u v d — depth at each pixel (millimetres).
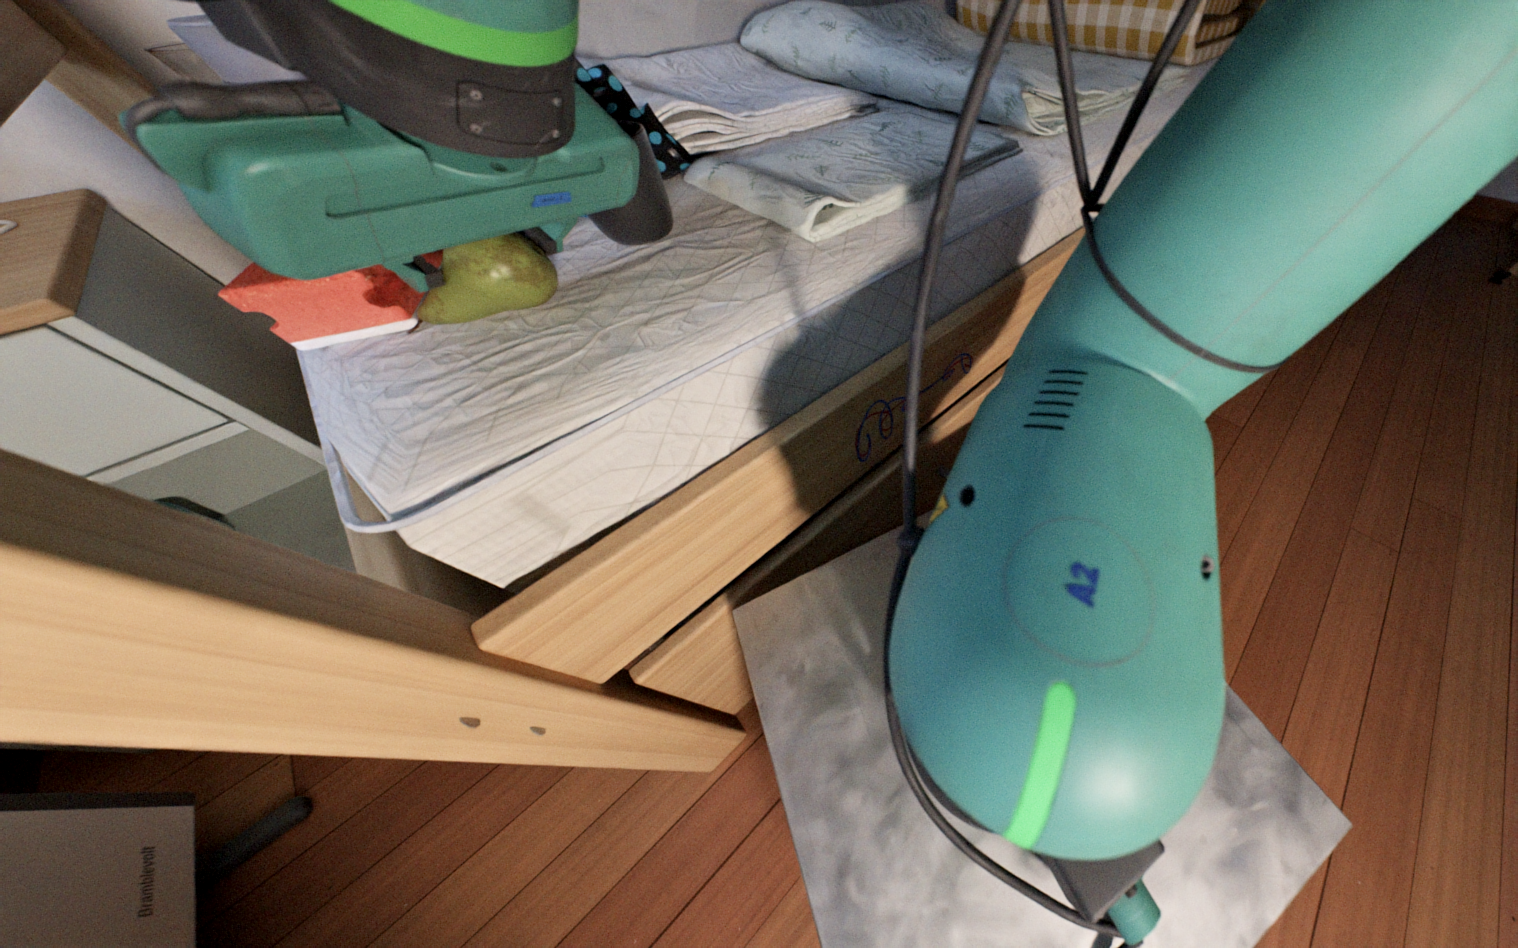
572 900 489
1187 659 129
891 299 412
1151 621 129
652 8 827
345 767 566
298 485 783
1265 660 652
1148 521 150
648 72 719
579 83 391
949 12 1292
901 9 981
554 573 289
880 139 570
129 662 152
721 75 753
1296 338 183
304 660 188
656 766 451
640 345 303
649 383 292
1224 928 257
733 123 554
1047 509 151
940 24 1009
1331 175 137
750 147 583
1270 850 279
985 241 478
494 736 281
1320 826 286
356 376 281
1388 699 619
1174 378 202
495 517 263
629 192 333
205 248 619
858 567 402
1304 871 273
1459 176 133
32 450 408
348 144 196
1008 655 121
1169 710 117
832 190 450
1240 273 162
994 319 528
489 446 254
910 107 715
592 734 351
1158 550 145
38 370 391
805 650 355
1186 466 175
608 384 284
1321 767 569
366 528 226
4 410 389
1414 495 843
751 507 375
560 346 303
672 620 375
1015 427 188
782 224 407
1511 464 892
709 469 354
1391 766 569
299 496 768
